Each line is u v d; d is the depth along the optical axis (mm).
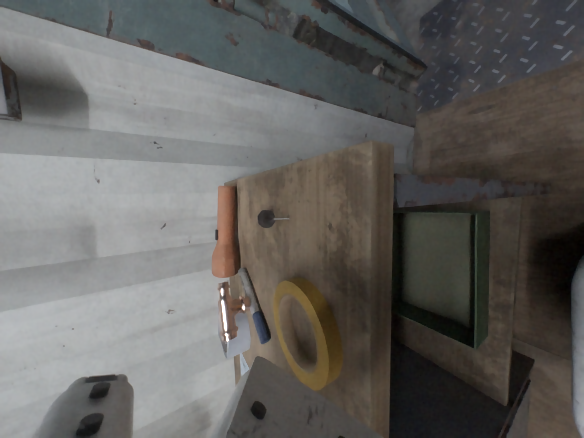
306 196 219
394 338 833
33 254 386
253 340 408
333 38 1411
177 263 498
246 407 55
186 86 480
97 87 413
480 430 508
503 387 562
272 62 577
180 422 544
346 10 689
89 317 409
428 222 690
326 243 196
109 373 458
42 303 373
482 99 782
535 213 690
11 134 354
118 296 431
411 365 704
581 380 412
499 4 728
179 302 493
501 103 740
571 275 637
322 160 193
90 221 422
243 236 415
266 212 276
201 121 524
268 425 54
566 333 654
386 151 156
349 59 1308
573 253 631
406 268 766
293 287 222
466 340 561
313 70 654
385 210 160
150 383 481
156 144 468
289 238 256
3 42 337
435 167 934
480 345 598
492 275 564
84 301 403
